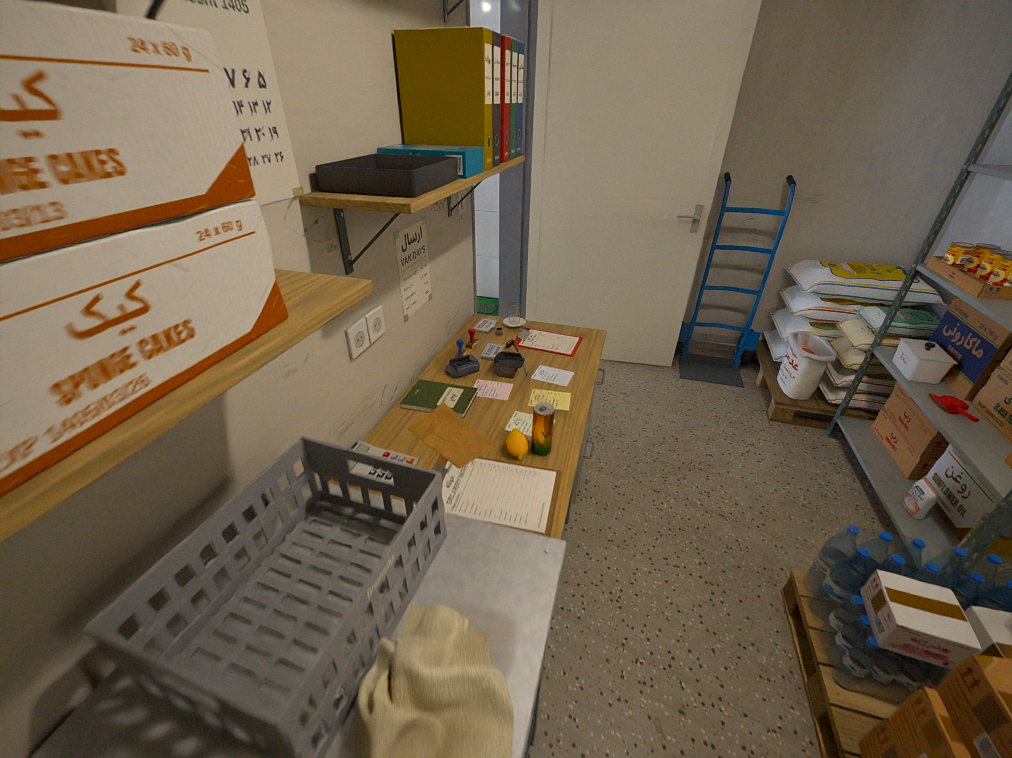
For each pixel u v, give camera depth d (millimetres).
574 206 2715
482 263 3539
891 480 2045
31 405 309
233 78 725
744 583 1748
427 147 1144
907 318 2274
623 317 3022
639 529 1962
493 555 848
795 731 1340
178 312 403
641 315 2988
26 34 277
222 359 460
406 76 1155
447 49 1098
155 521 720
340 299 604
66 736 605
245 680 664
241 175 447
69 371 328
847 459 2354
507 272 3093
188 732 610
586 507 2065
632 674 1469
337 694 645
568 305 3062
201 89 392
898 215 2638
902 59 2302
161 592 751
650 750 1298
